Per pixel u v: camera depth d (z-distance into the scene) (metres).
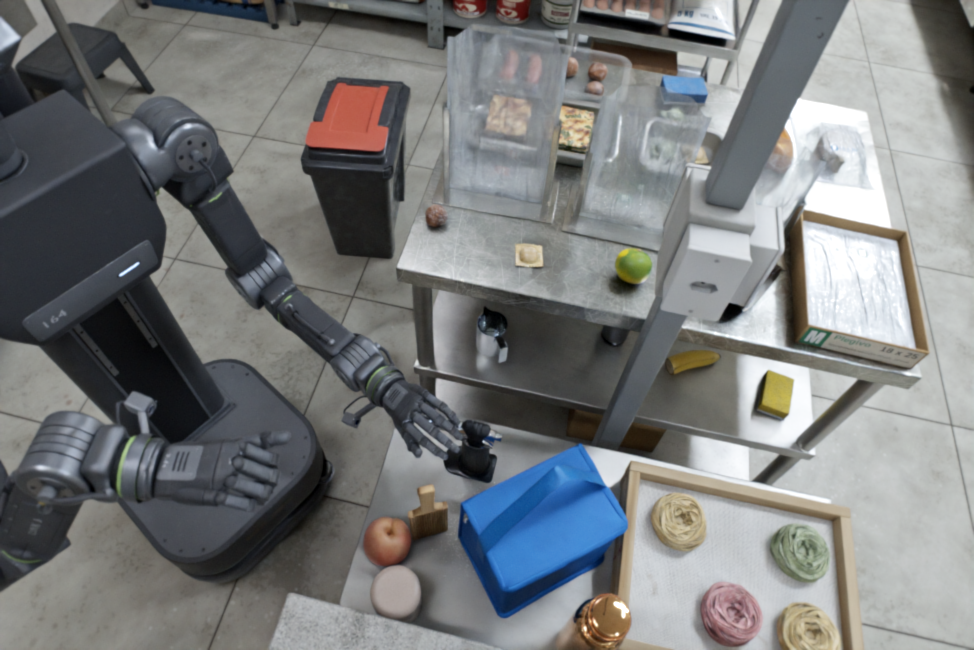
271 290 1.105
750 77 0.634
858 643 0.941
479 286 1.076
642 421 1.341
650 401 1.349
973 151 2.687
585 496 0.963
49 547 0.677
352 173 1.830
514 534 0.927
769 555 1.038
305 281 2.143
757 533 1.058
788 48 0.567
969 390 2.009
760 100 0.614
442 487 1.144
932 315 2.173
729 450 1.675
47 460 0.558
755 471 1.827
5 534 0.655
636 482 1.071
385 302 2.108
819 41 0.556
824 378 2.012
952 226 2.423
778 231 0.759
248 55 2.844
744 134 0.648
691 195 0.742
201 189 0.937
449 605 1.033
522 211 1.166
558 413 1.716
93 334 1.140
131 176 0.818
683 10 2.158
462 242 1.124
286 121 2.598
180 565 1.406
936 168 2.612
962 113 2.836
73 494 0.579
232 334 2.015
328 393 1.912
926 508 1.782
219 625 1.544
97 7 2.796
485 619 1.023
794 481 1.814
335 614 0.741
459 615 1.025
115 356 1.210
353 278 2.158
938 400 1.983
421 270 1.085
